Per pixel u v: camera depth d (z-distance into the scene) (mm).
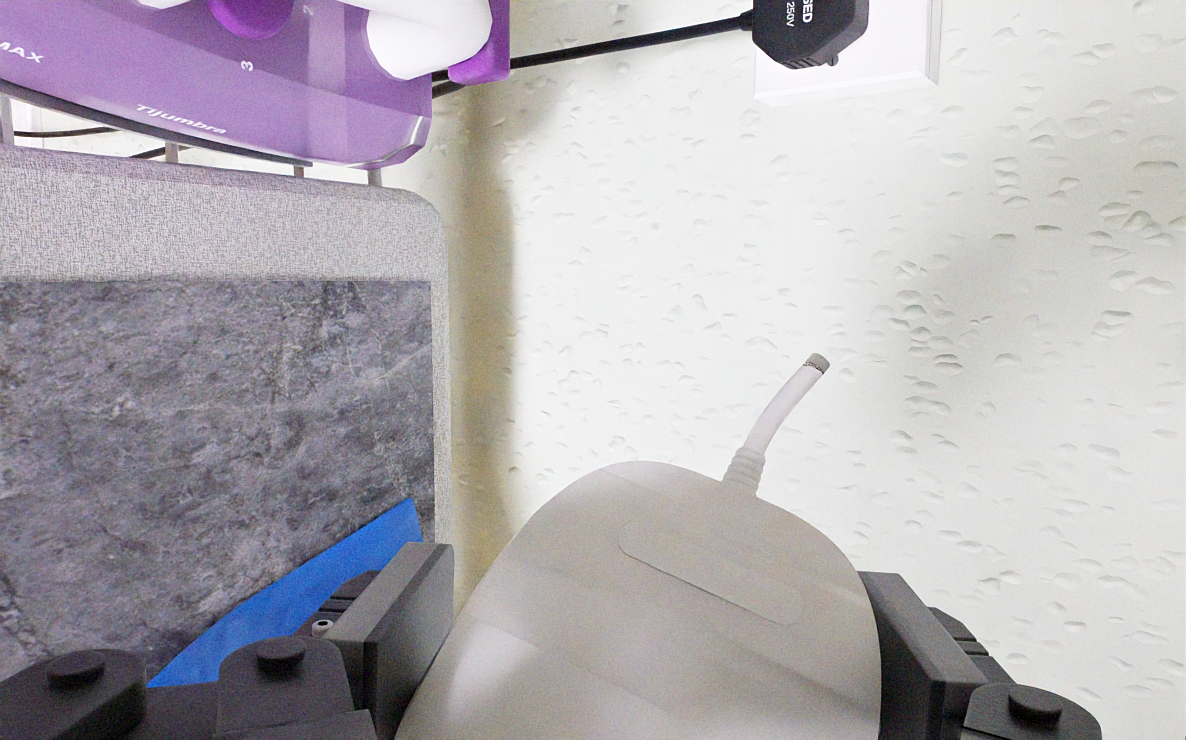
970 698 84
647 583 107
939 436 412
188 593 372
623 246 513
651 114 493
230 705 76
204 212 370
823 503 450
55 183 320
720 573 107
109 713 76
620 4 500
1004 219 386
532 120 548
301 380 413
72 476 329
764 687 103
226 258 380
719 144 469
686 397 496
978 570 406
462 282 600
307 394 417
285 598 411
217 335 376
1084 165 365
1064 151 369
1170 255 349
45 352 318
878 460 431
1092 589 377
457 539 627
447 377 501
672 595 107
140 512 353
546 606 106
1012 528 395
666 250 495
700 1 468
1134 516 365
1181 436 352
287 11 335
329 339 425
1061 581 385
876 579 120
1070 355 375
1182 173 344
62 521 327
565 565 108
